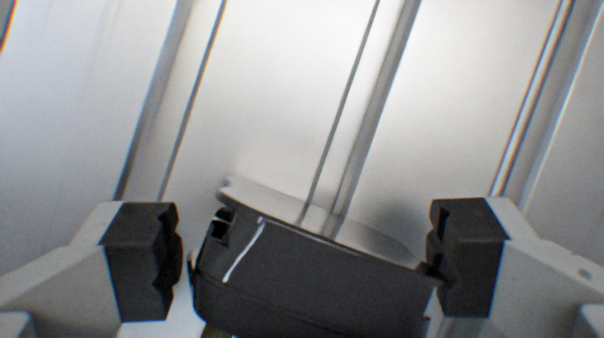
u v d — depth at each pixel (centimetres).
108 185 12.1
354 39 12.3
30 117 11.8
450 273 9.4
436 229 9.9
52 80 11.7
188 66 13.2
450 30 12.5
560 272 7.8
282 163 12.4
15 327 6.7
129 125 12.0
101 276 8.7
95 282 8.6
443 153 12.8
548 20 12.8
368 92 13.7
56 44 11.7
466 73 12.7
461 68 12.7
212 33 12.1
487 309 9.4
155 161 13.3
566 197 13.3
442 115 12.7
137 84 11.9
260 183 12.4
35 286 7.6
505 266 8.7
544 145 13.1
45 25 11.6
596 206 13.4
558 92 13.2
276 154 12.4
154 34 11.9
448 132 12.8
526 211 13.2
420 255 13.0
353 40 12.3
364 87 13.7
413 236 13.0
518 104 12.9
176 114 13.3
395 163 12.7
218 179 12.3
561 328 8.0
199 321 12.6
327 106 12.4
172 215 10.0
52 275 7.8
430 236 10.6
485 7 12.6
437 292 9.9
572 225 13.4
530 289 8.4
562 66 13.4
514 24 12.7
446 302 9.3
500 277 8.9
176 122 13.3
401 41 12.6
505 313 9.0
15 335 6.6
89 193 12.1
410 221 12.9
